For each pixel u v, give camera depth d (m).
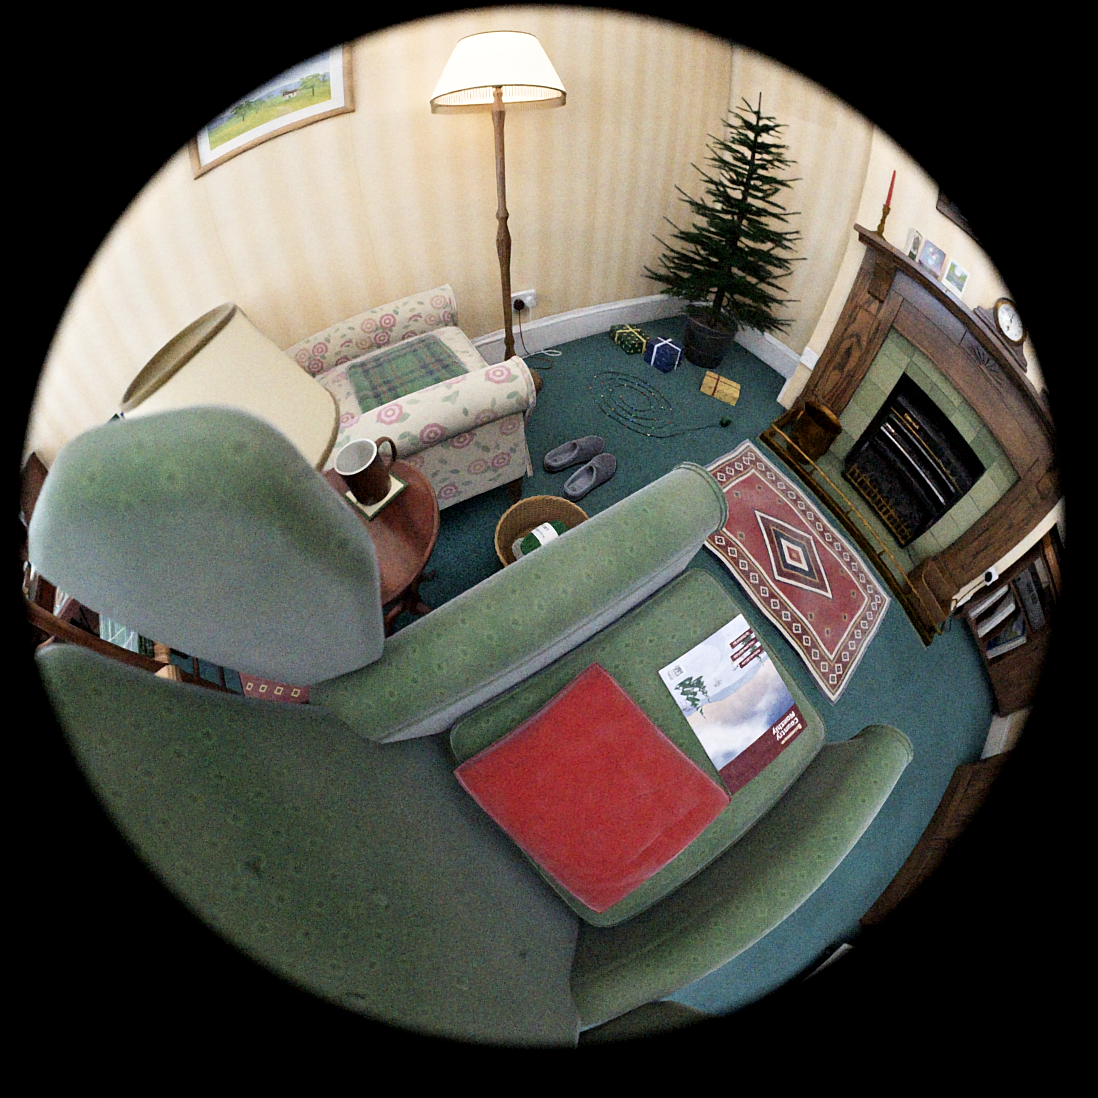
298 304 0.966
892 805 0.586
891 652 0.939
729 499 1.314
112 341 0.441
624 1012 0.129
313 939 0.096
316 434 0.352
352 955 0.105
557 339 1.837
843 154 0.529
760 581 1.129
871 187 0.472
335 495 0.250
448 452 0.899
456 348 1.113
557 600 0.497
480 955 0.201
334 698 0.415
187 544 0.149
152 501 0.116
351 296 1.082
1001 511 0.575
